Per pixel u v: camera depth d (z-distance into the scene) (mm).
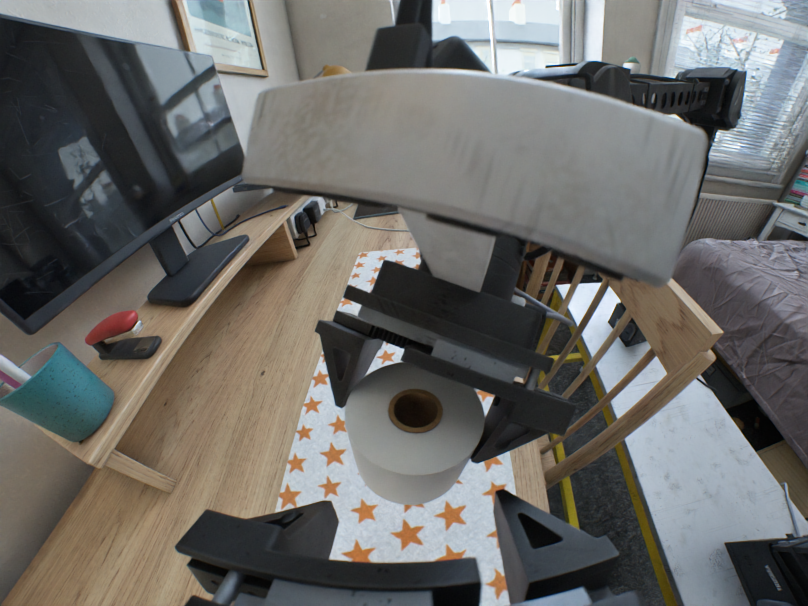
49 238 146
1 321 147
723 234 1114
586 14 755
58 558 119
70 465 193
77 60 142
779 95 680
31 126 117
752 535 150
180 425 286
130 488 200
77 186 171
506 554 67
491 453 121
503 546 72
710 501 205
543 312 142
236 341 425
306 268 594
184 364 387
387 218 762
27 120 113
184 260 407
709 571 146
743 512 174
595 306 354
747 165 895
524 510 74
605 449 271
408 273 128
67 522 150
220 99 408
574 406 98
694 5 527
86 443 140
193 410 308
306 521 70
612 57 774
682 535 190
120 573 125
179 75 293
